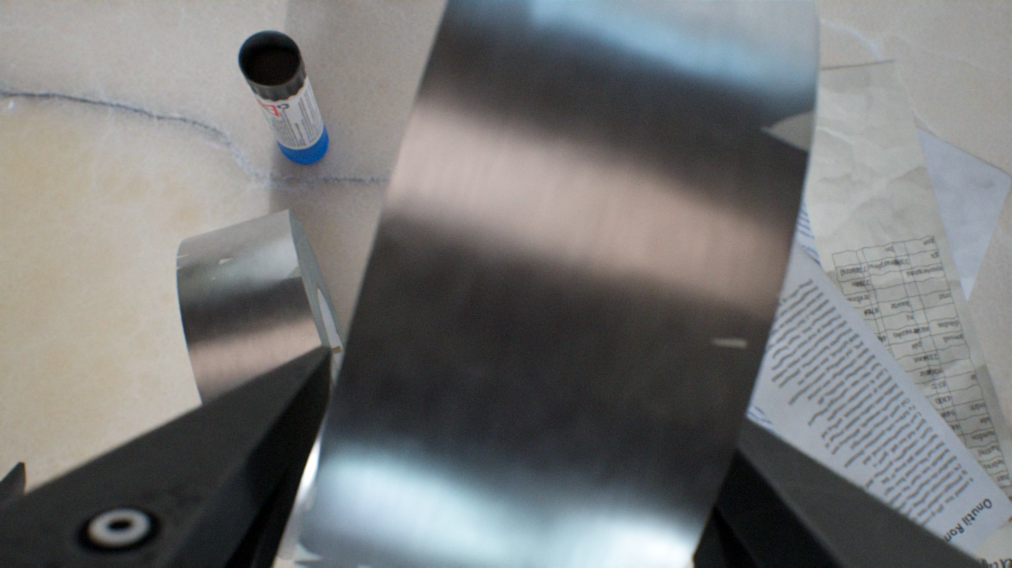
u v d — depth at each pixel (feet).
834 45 1.517
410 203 0.253
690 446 0.265
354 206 1.351
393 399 0.260
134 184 1.317
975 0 1.572
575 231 0.257
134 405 1.249
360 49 1.408
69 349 1.254
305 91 1.129
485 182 0.256
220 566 0.238
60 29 1.354
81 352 1.255
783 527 0.262
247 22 1.394
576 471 0.267
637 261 0.259
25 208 1.290
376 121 1.385
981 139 1.512
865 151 1.476
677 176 0.264
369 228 1.346
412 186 0.253
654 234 0.260
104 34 1.361
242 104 1.364
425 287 0.254
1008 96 1.537
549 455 0.265
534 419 0.262
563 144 0.260
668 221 0.261
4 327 1.250
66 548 0.192
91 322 1.266
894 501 1.349
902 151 1.484
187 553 0.207
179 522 0.209
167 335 1.275
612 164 0.261
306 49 1.397
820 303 1.405
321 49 1.400
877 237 1.444
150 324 1.275
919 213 1.463
